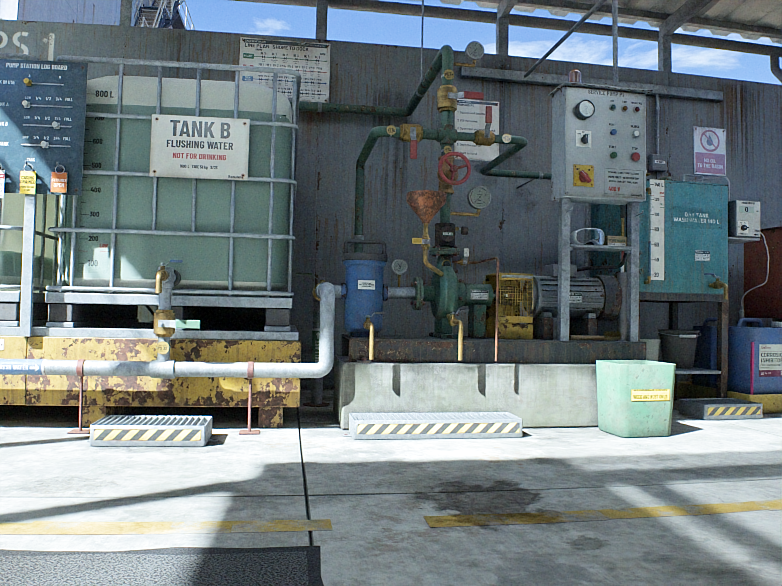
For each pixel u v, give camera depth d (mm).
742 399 3354
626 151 2924
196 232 2694
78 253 2655
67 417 2810
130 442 2267
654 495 1783
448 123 3016
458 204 4199
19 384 2536
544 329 2984
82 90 2569
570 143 2882
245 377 2591
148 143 2699
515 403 2813
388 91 4144
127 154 2684
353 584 1170
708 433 2746
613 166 2912
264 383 2688
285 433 2603
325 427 2759
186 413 3023
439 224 2993
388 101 4142
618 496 1772
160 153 2672
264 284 2776
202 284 2729
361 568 1246
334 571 1228
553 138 3003
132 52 3901
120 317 3407
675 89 4409
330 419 2967
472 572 1235
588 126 2898
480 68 4190
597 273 3719
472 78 4227
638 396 2627
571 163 2880
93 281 2661
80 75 2569
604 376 2756
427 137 3012
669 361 3547
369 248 4101
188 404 2638
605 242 2986
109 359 2593
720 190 3417
